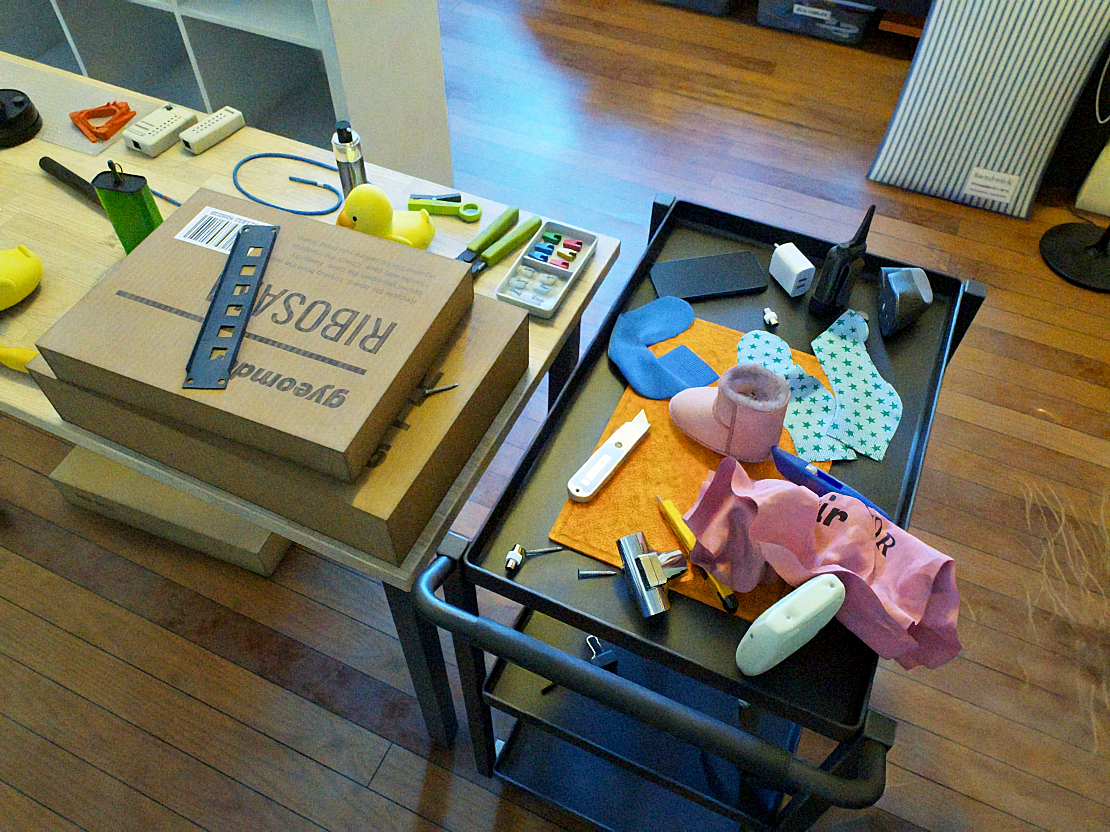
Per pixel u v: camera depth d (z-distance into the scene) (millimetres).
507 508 896
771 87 2874
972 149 2377
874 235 2402
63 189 1306
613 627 781
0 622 1653
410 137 1995
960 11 2234
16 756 1498
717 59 2983
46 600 1683
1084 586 1727
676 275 1114
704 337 1051
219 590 1701
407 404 923
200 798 1459
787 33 3101
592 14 3172
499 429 1027
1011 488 1874
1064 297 2253
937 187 2480
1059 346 2142
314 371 877
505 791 1471
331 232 1014
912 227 2425
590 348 999
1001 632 1663
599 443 948
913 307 1036
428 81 1988
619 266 2310
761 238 1161
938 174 2453
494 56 2979
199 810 1447
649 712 698
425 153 2088
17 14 2137
